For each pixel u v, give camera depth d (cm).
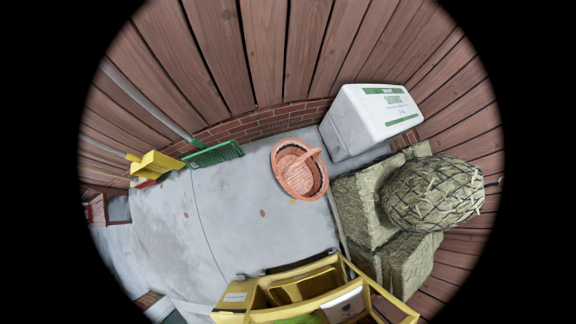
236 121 73.7
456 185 15.8
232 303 41.0
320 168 84.1
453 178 17.6
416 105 66.6
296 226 92.7
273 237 88.7
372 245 48.8
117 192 54.6
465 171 13.9
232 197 94.5
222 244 82.0
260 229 89.7
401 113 59.3
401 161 63.9
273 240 88.0
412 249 33.4
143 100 19.3
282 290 60.7
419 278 25.6
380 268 44.4
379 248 50.6
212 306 55.2
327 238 91.2
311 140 113.4
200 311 47.8
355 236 65.7
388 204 45.0
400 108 60.6
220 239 83.2
